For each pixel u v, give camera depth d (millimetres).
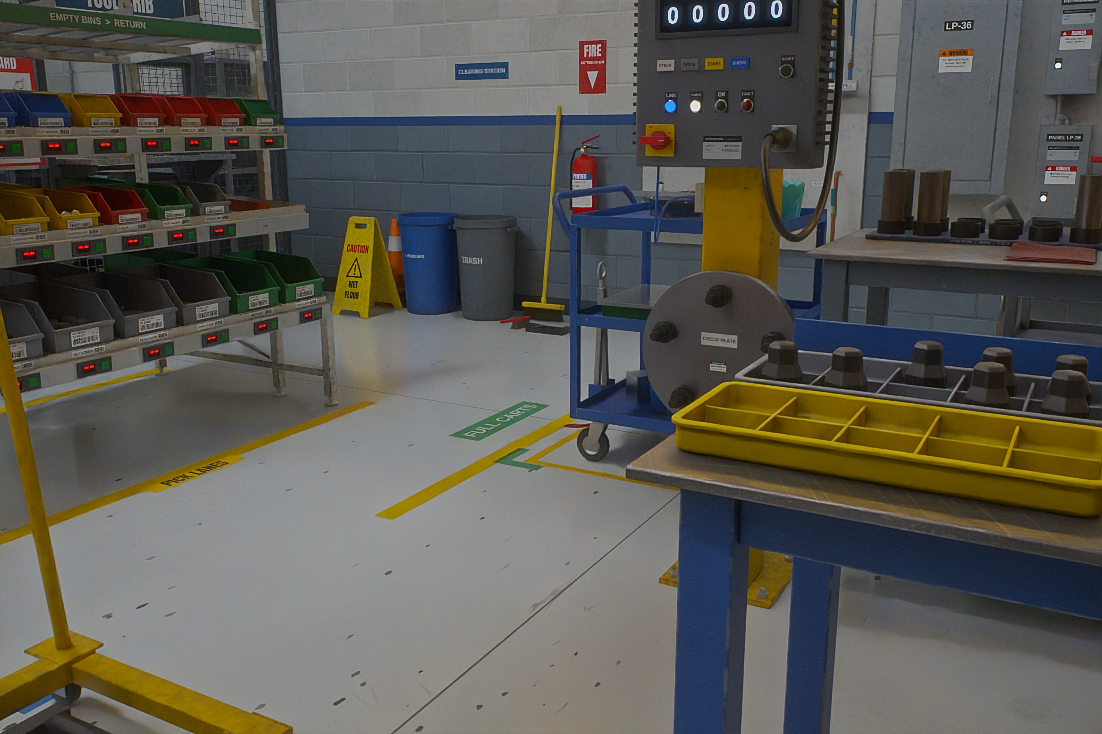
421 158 6509
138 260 3934
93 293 3253
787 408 910
